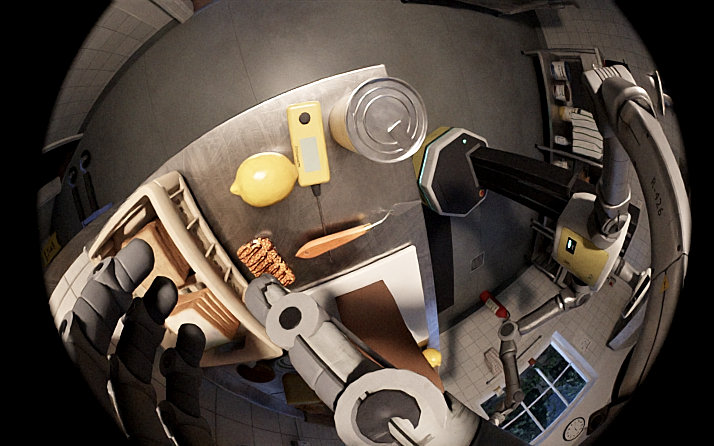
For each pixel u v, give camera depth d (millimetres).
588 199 394
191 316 220
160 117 710
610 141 133
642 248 602
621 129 66
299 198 274
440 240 1624
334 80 228
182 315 214
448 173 1095
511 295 2168
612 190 191
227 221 254
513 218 1888
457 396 1388
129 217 176
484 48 1091
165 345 208
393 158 179
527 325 593
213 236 238
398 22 904
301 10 741
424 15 908
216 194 236
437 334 544
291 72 894
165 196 156
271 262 277
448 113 1232
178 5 323
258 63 817
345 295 339
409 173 308
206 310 238
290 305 54
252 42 750
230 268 250
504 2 683
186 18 479
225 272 242
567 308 485
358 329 271
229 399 318
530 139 1565
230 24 646
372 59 978
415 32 954
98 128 438
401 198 320
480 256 1910
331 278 340
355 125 159
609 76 70
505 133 1438
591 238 336
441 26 963
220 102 833
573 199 462
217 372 345
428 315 476
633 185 709
